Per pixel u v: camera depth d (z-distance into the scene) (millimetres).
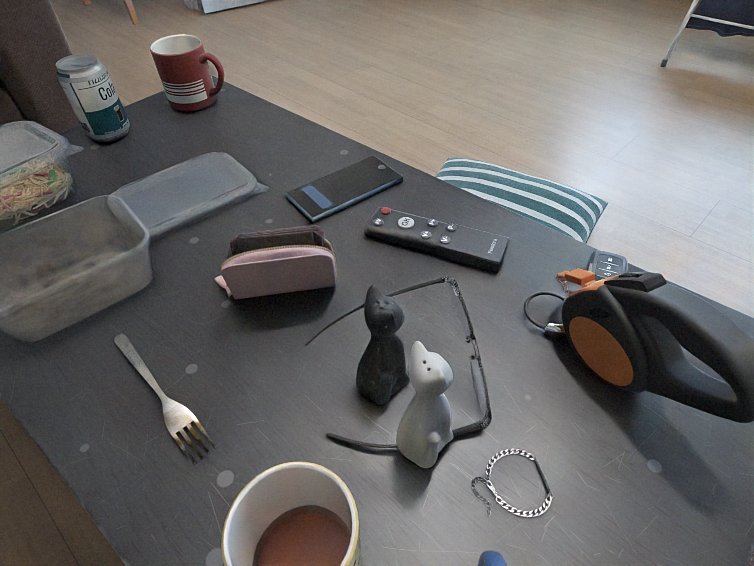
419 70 1898
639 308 407
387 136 1582
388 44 2069
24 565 766
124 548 387
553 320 529
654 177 1400
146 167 742
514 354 501
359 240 622
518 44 2037
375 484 415
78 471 429
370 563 376
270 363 499
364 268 588
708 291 1109
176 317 543
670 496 405
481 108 1690
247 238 519
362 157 749
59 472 430
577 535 386
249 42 2110
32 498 833
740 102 1668
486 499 404
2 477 858
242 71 1922
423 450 400
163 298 563
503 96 1743
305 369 494
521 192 1169
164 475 425
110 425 458
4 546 785
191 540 390
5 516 815
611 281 432
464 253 578
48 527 801
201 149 773
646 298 398
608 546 381
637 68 1861
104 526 399
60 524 804
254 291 532
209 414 463
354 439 442
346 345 513
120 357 509
